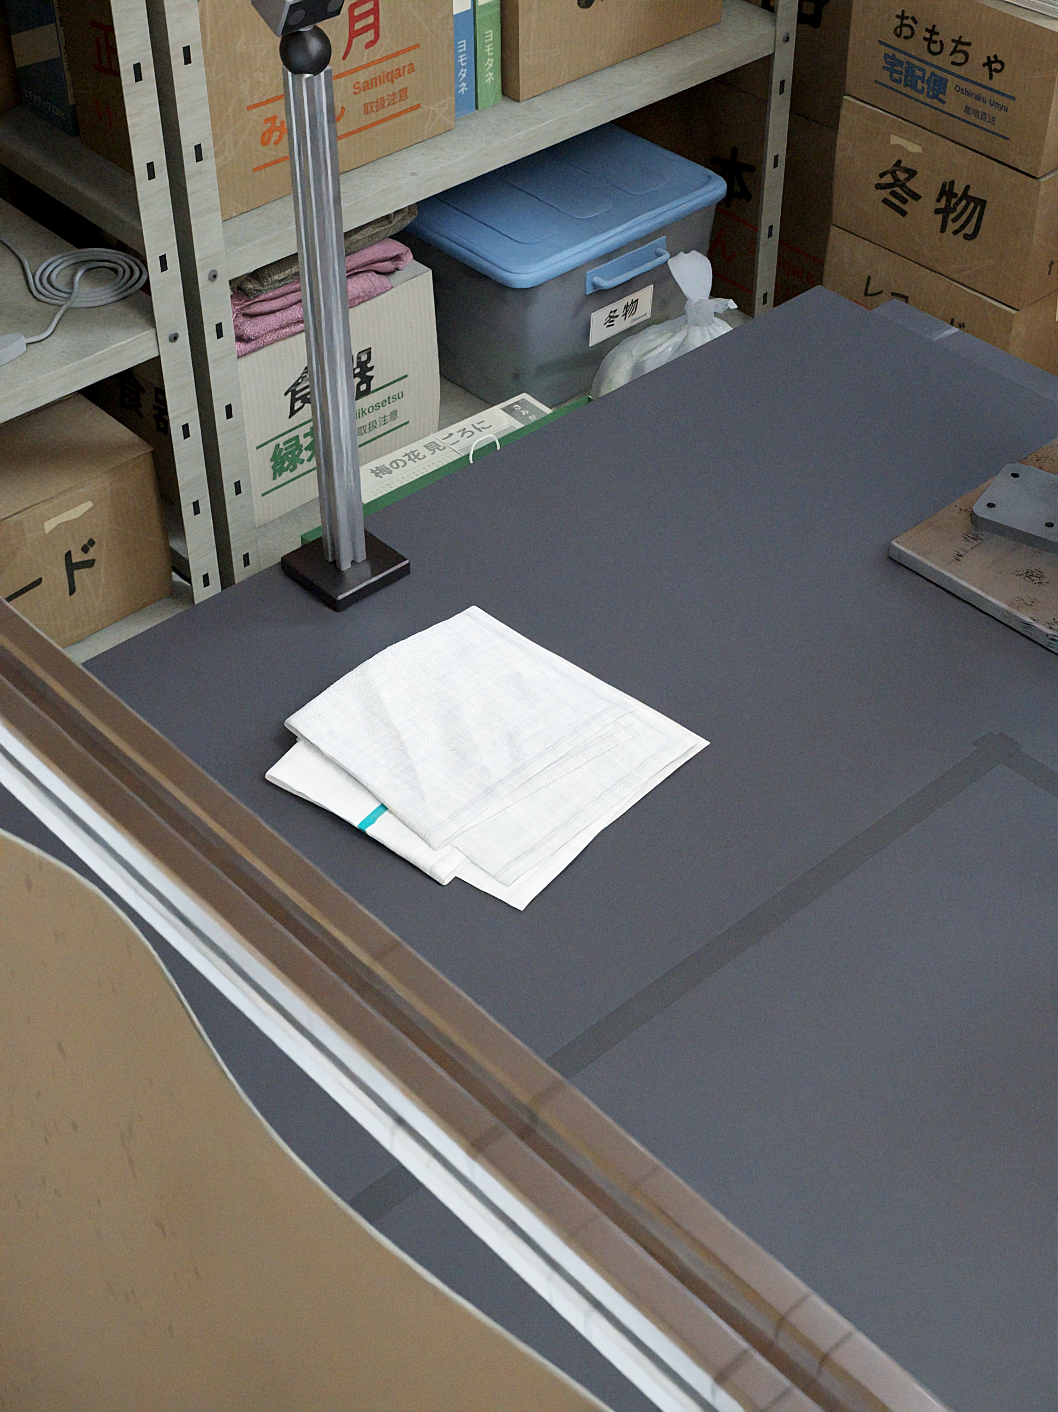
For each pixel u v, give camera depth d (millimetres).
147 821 354
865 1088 1024
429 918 1110
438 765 1181
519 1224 300
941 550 1330
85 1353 464
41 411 2322
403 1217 968
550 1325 925
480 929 1104
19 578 2231
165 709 1238
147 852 349
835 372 1515
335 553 1316
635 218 2599
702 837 1155
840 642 1283
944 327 1567
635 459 1432
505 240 2569
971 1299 934
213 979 350
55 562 2256
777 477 1416
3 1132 419
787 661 1269
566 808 1163
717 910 1114
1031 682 1254
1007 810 1171
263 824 353
